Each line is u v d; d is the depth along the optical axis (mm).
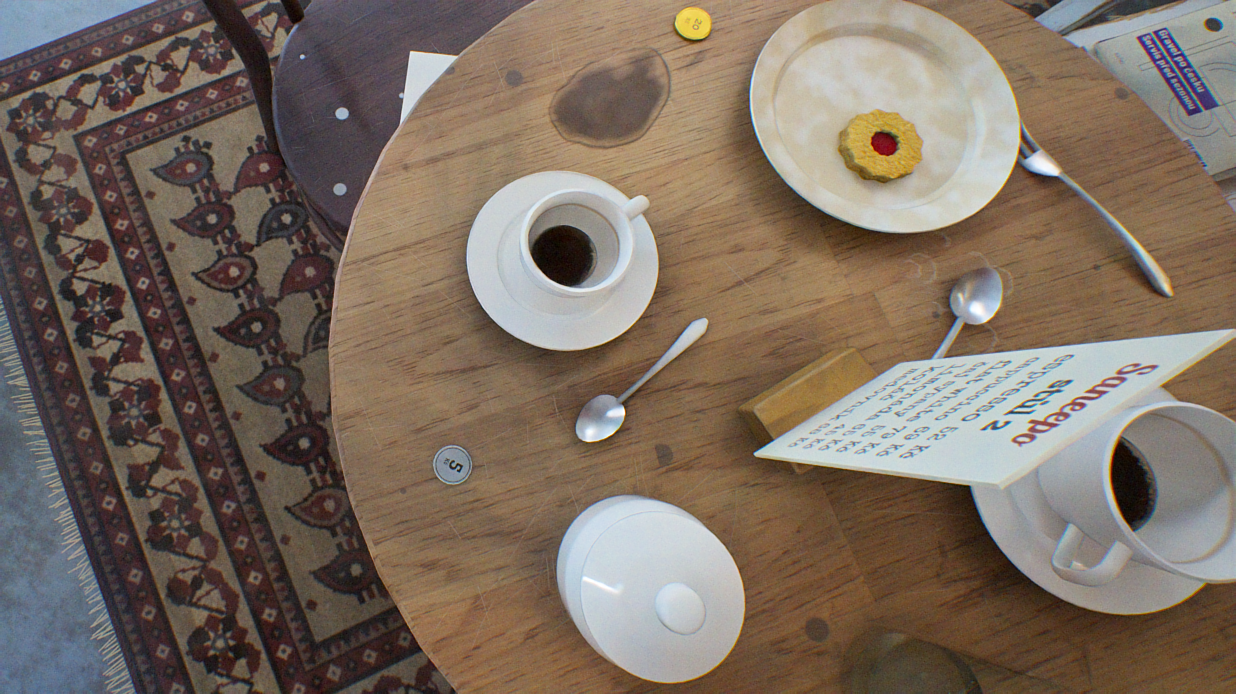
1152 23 1006
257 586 1085
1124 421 353
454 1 801
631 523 342
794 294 438
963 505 409
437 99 470
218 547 1099
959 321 424
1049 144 460
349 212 744
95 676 1062
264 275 1199
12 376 1167
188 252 1209
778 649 392
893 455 291
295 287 1194
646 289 424
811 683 388
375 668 1058
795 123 458
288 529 1104
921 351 430
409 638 1067
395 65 783
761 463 415
